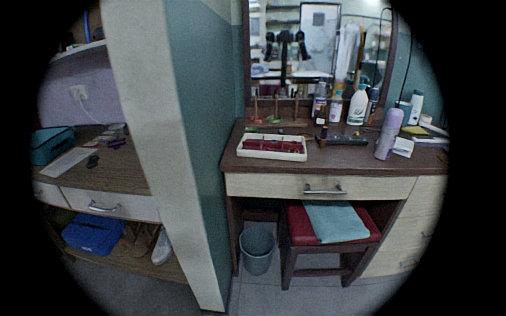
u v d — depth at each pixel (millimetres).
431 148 571
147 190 489
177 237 468
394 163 507
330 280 879
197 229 440
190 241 469
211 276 553
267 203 1215
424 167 477
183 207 408
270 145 611
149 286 886
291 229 690
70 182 525
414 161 508
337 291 824
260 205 1231
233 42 783
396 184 527
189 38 318
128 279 912
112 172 569
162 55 257
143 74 274
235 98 903
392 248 678
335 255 1000
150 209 548
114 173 564
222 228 643
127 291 852
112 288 856
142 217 574
